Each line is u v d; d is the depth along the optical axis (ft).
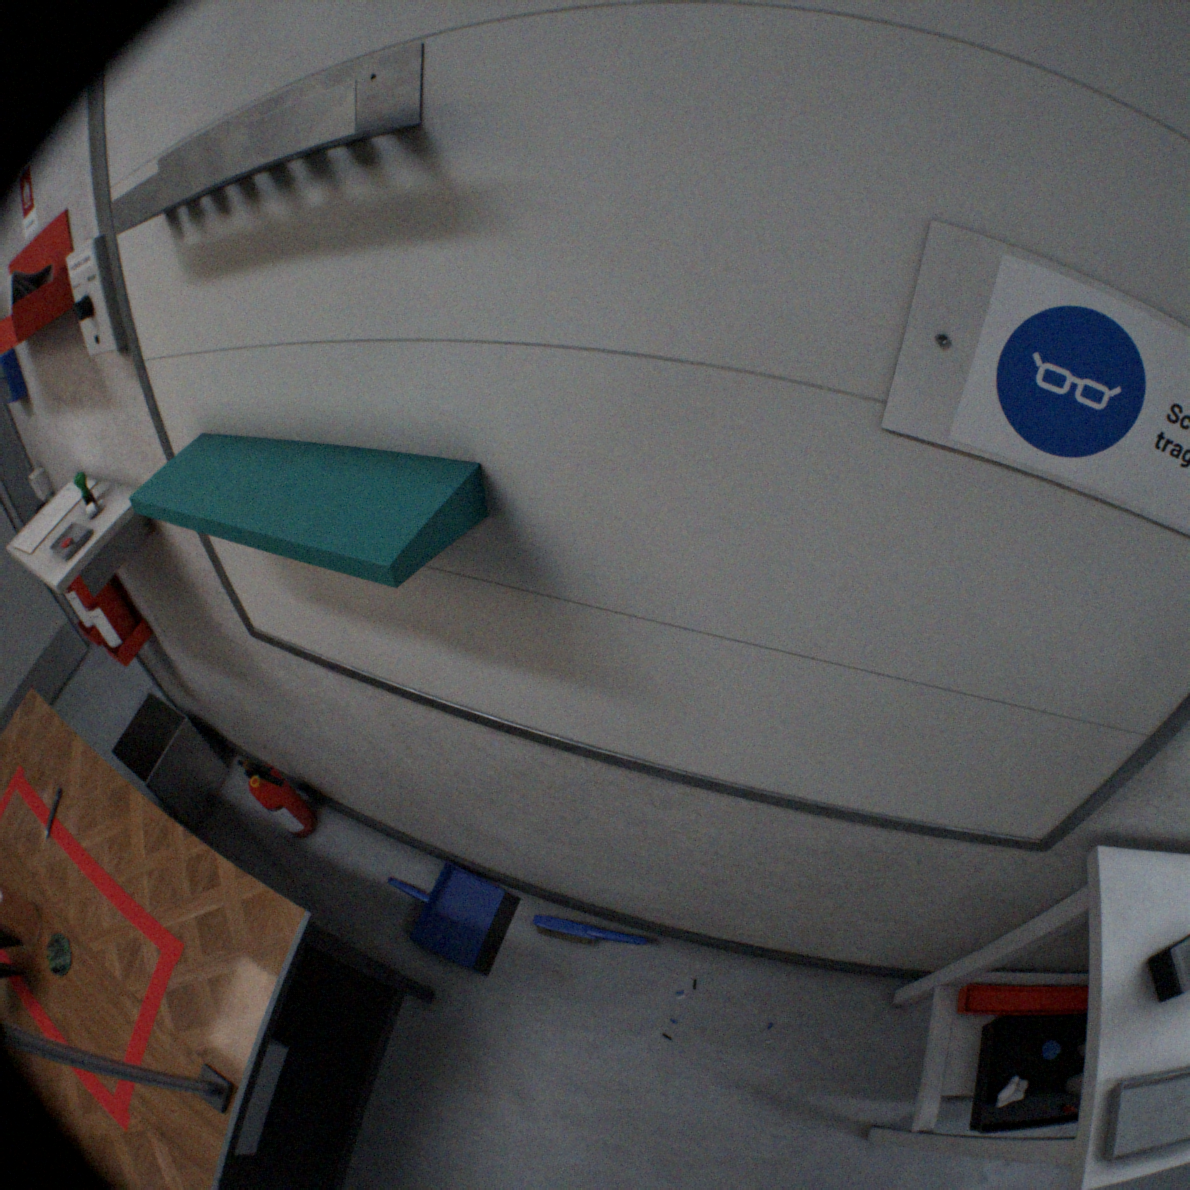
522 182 0.858
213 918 1.999
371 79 0.667
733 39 0.608
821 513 1.270
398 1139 2.845
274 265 1.015
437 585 1.744
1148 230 0.643
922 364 0.970
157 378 1.335
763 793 2.123
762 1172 3.089
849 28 0.555
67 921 1.568
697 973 4.301
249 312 1.123
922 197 0.755
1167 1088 1.309
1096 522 1.090
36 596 4.152
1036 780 1.759
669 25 0.599
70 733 2.387
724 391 1.119
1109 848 2.158
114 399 1.665
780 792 2.117
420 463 1.361
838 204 0.804
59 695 4.708
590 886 4.049
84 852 1.908
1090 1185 1.087
